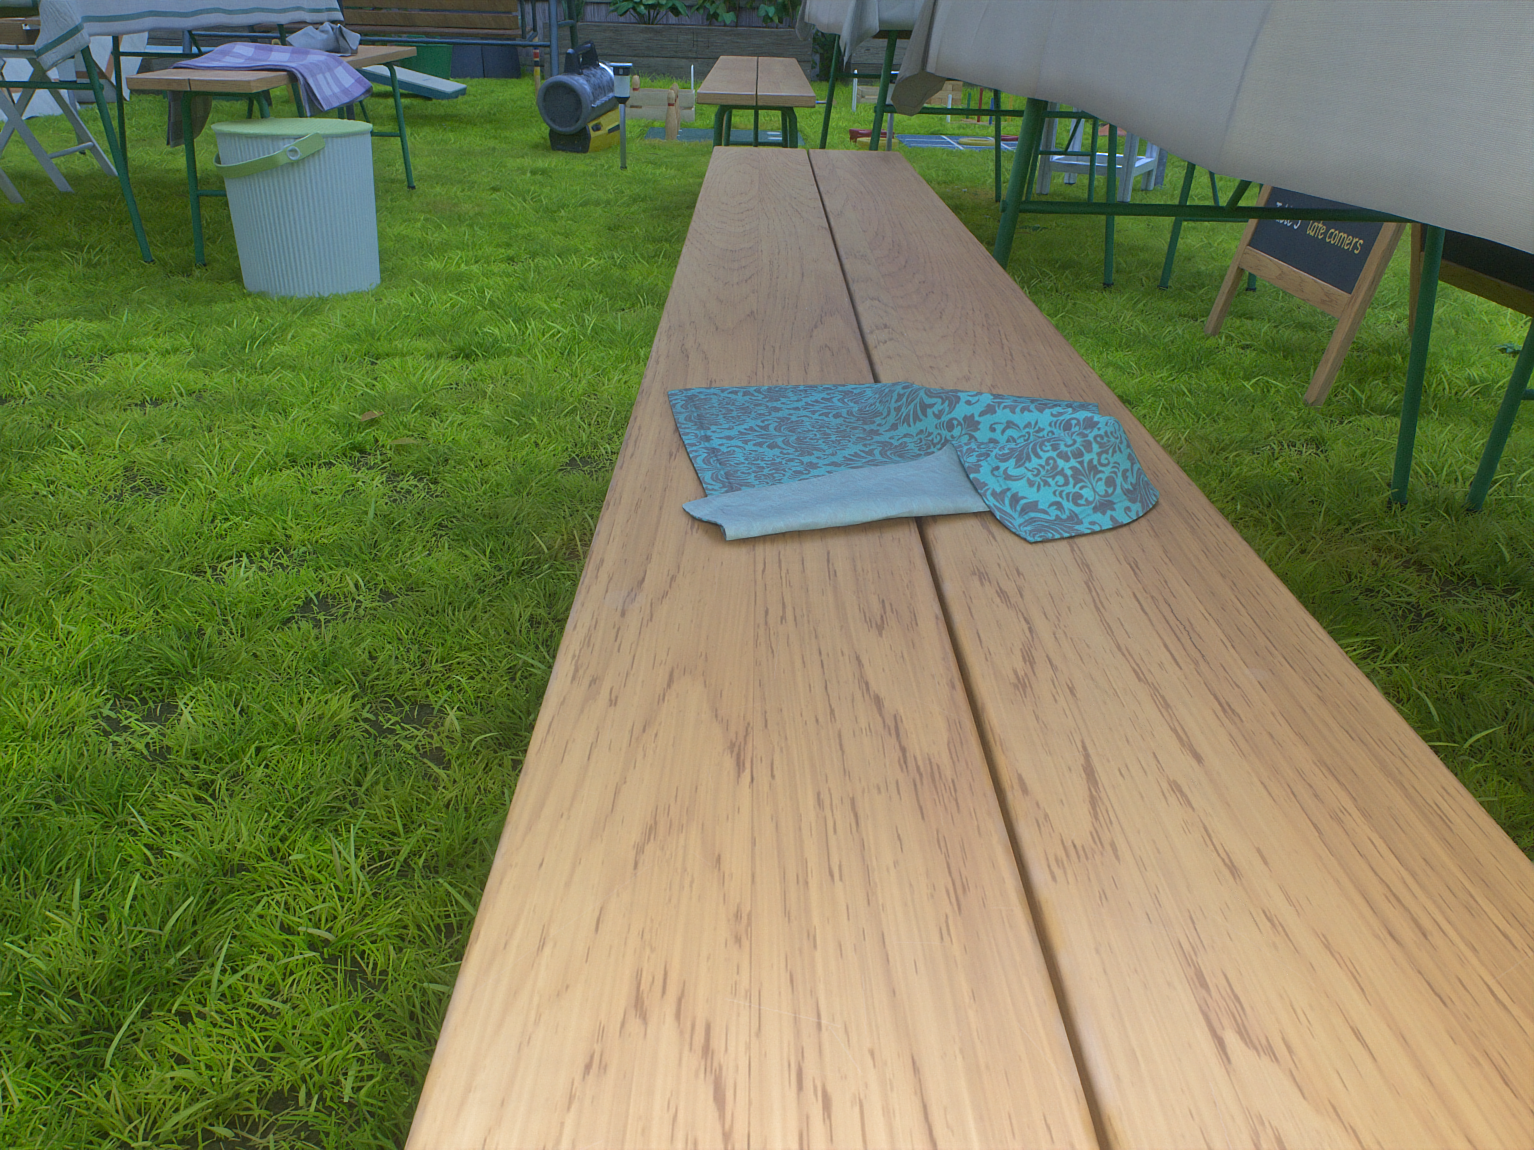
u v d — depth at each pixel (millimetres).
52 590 1450
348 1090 788
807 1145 232
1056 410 554
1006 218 1593
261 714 1193
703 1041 255
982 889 301
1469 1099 247
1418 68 516
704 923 287
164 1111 769
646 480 546
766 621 426
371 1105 798
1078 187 4811
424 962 900
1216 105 689
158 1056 818
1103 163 4824
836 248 1097
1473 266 2445
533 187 4142
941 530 504
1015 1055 254
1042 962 280
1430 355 2553
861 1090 244
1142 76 826
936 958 279
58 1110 759
